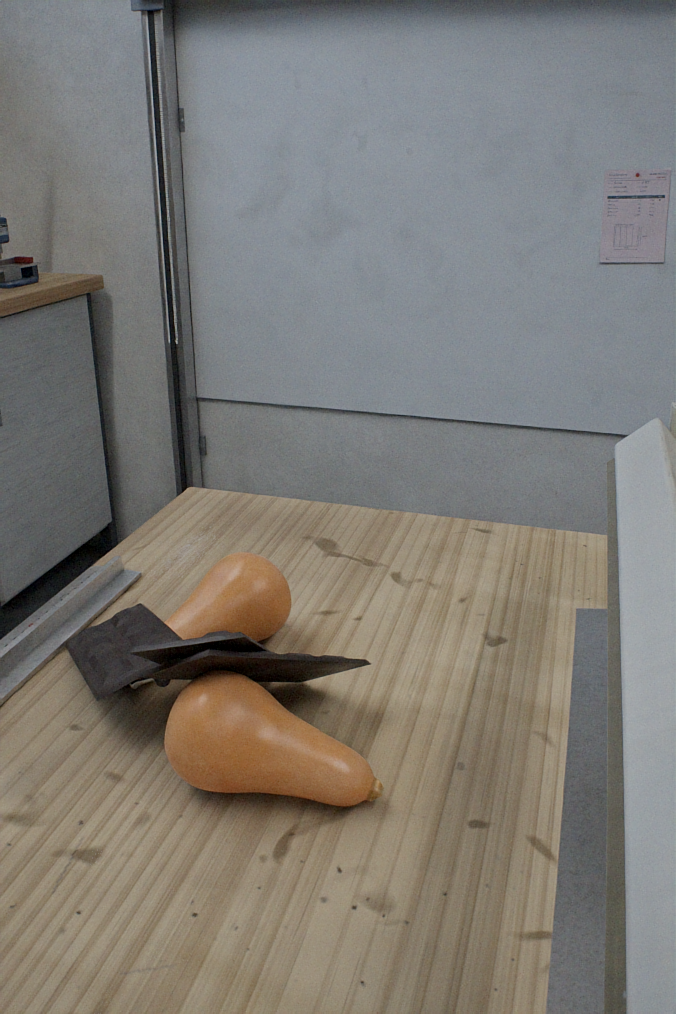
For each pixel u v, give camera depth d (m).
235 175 2.139
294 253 2.174
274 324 2.265
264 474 2.469
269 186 2.125
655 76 1.790
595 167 1.895
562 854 0.420
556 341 2.070
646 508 0.453
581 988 0.348
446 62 1.898
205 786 0.441
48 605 0.646
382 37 1.916
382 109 1.977
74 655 0.563
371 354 2.220
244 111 2.070
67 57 2.156
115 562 0.691
